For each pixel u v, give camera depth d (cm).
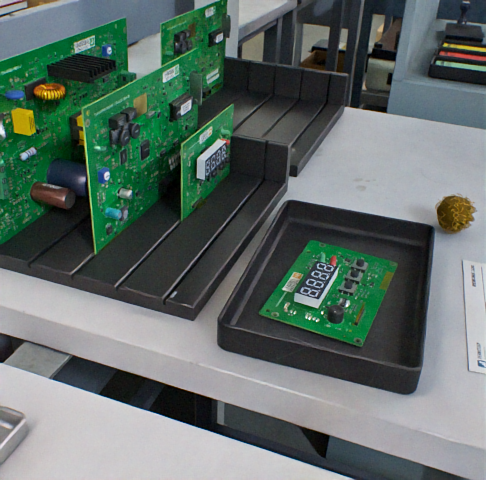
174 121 58.0
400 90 94.5
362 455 137.6
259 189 61.3
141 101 51.0
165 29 68.6
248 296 47.3
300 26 371.4
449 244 56.4
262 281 49.2
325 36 517.1
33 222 53.6
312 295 45.4
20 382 39.1
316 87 84.9
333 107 83.9
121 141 47.3
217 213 56.6
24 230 52.4
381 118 84.9
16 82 47.5
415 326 45.1
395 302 47.7
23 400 37.8
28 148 50.9
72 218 54.5
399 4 151.7
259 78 87.2
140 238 52.2
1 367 40.2
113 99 46.7
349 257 52.4
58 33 73.3
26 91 48.7
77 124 55.7
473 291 50.0
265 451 35.4
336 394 39.5
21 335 46.7
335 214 56.5
